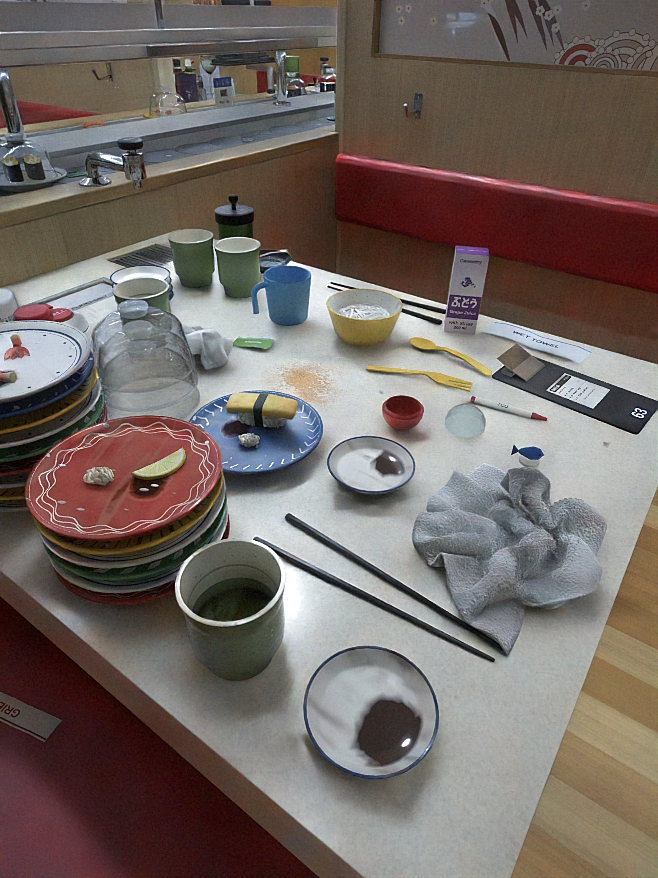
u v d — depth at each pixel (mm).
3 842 568
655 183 1206
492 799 356
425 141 1443
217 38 1215
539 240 1344
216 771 398
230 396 642
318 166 1545
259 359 791
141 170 996
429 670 425
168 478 460
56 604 465
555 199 1281
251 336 845
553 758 376
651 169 1198
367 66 1437
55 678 706
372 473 588
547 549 486
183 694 407
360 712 389
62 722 663
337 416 685
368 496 574
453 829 343
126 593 458
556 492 583
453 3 1284
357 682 406
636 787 1009
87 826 580
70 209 1024
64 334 561
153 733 660
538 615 465
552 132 1271
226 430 634
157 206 1171
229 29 1231
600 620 462
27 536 524
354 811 350
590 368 786
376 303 868
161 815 590
